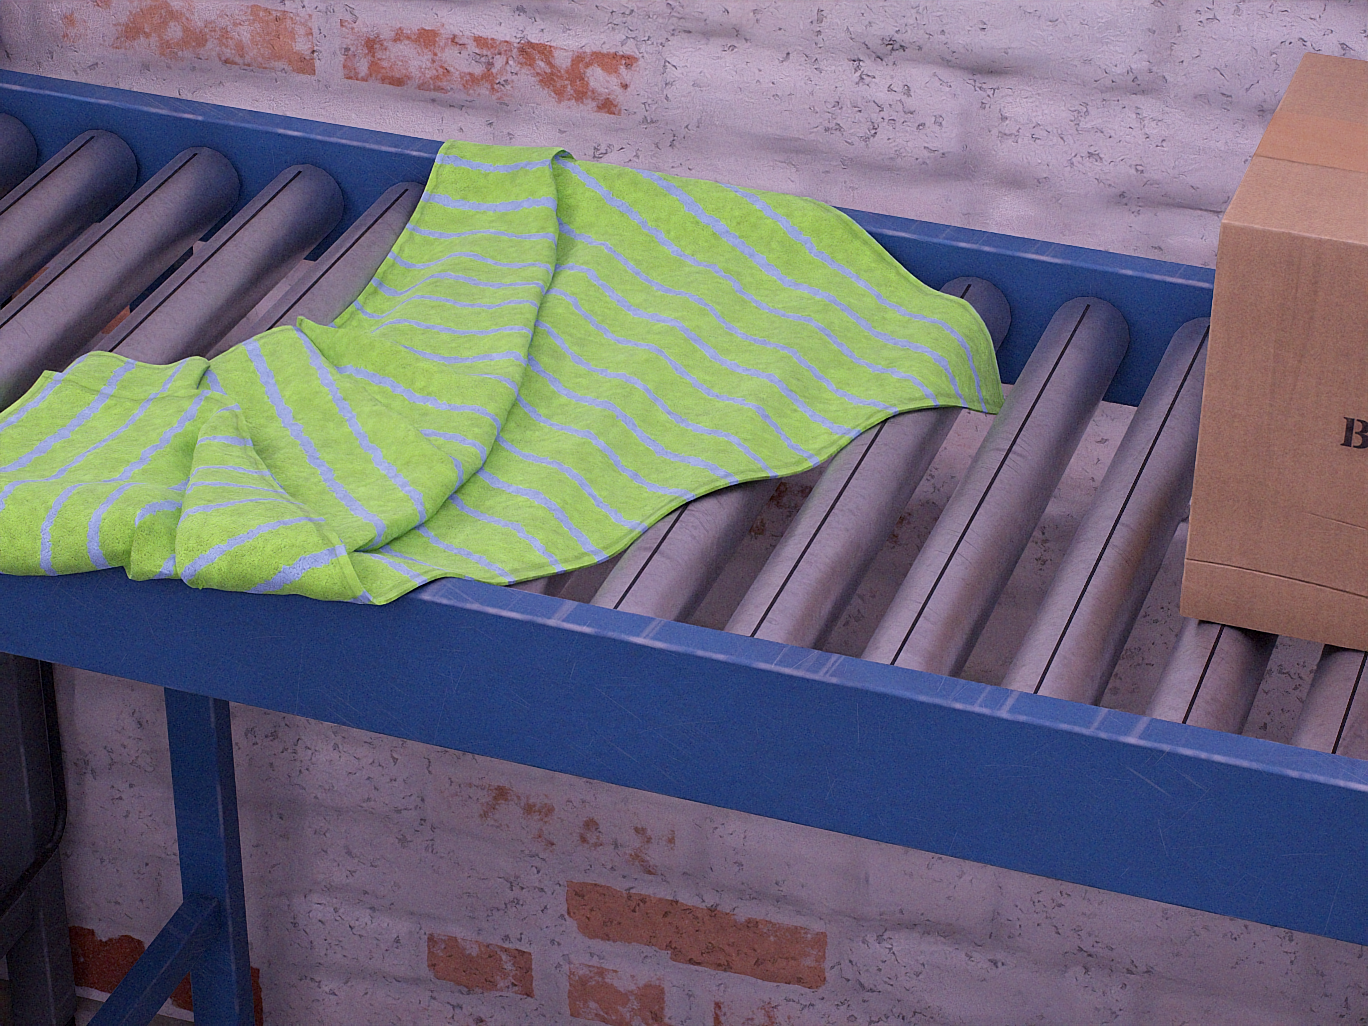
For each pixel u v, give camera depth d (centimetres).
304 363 204.1
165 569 182.5
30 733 277.7
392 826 278.4
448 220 224.2
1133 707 250.0
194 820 261.8
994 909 262.5
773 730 177.7
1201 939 257.0
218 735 257.7
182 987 294.2
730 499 195.1
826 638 187.0
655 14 236.1
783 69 235.1
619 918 274.7
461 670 182.5
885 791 177.2
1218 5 222.9
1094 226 233.0
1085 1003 263.3
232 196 232.2
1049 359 208.9
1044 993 264.2
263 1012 292.3
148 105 233.5
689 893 271.9
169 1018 295.4
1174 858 173.4
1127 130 228.6
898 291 216.5
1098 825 173.9
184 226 226.1
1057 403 204.6
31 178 228.0
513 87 242.6
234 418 195.7
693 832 268.4
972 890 261.8
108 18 250.8
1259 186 176.0
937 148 233.6
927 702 173.8
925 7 229.0
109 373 204.2
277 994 290.9
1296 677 244.0
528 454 198.5
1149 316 216.0
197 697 256.0
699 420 202.3
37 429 198.3
